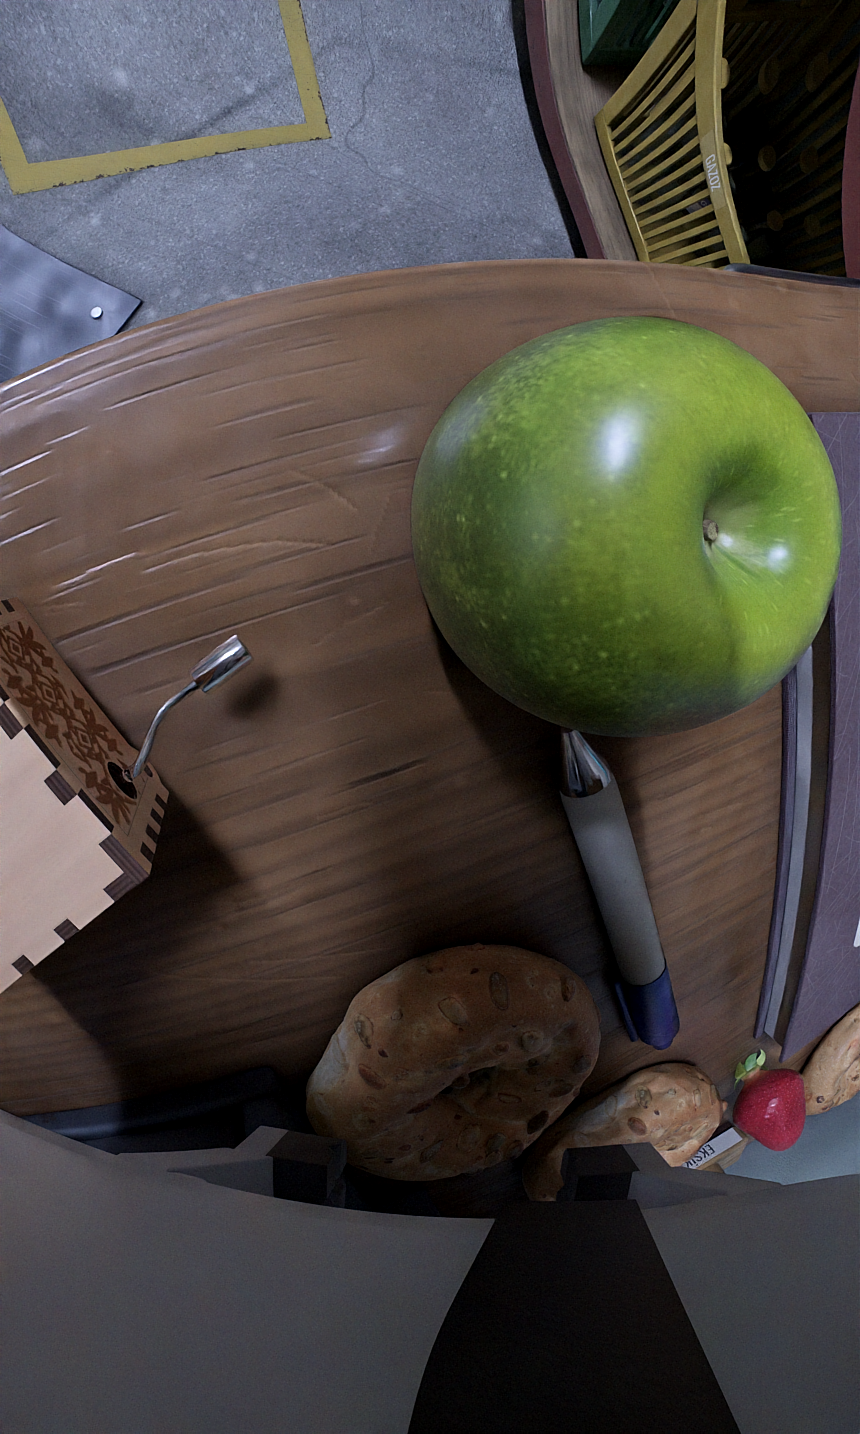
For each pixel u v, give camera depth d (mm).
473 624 101
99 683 127
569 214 891
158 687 131
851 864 191
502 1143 172
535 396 84
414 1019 150
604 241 795
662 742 175
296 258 809
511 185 847
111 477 115
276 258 800
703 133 570
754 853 203
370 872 159
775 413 81
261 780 144
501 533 89
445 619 110
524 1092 174
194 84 658
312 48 684
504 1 736
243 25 654
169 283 765
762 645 90
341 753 148
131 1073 157
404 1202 205
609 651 89
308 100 706
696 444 79
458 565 98
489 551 91
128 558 121
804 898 202
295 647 137
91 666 125
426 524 105
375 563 137
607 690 93
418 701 149
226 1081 163
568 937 186
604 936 191
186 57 646
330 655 140
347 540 134
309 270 822
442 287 122
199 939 151
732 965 220
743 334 145
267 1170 80
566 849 175
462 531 95
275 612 134
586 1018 164
